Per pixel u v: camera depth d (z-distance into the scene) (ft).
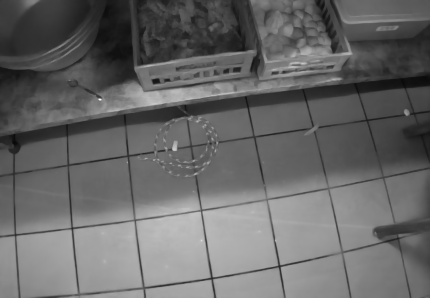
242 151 3.234
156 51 2.703
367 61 2.870
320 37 2.738
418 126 3.008
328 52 2.698
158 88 2.721
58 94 2.765
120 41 2.911
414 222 2.442
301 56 2.701
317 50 2.721
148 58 2.659
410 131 3.131
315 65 2.628
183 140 3.263
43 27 2.828
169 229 3.025
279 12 2.647
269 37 2.728
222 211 3.073
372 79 2.883
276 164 3.199
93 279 2.888
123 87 2.779
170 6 2.702
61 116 2.706
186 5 2.755
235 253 2.966
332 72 2.830
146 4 2.793
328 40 2.746
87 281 2.881
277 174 3.171
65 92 2.769
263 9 2.837
